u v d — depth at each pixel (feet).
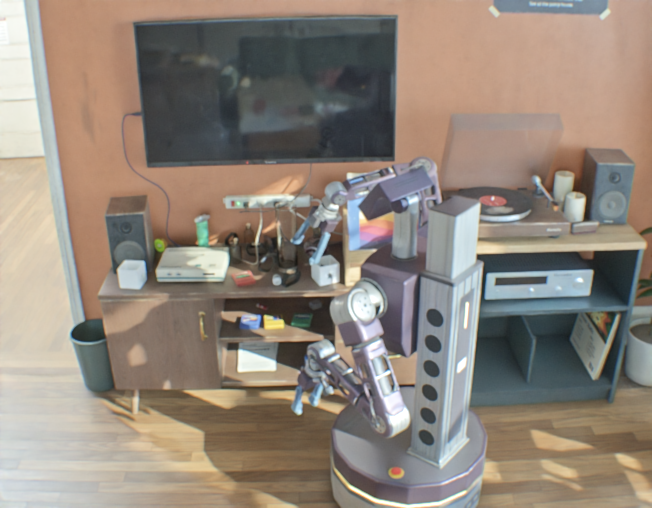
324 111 9.199
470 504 7.787
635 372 10.090
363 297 6.803
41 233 15.090
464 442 7.854
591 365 9.879
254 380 9.493
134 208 9.078
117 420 9.585
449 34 9.072
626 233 8.959
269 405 9.901
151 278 9.160
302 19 8.711
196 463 8.847
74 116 9.342
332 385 10.303
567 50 9.190
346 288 8.886
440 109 9.478
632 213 10.188
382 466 7.575
